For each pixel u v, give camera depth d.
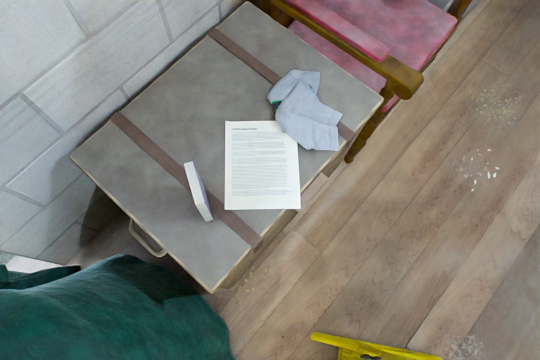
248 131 1.141
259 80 1.201
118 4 0.980
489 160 1.862
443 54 2.062
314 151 1.123
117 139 1.127
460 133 1.908
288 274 1.669
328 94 1.188
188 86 1.190
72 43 0.947
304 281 1.660
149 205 1.062
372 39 1.159
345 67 1.428
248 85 1.194
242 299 1.632
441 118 1.935
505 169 1.847
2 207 1.134
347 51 1.199
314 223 1.745
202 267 1.009
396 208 1.775
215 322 1.409
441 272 1.681
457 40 2.095
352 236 1.729
